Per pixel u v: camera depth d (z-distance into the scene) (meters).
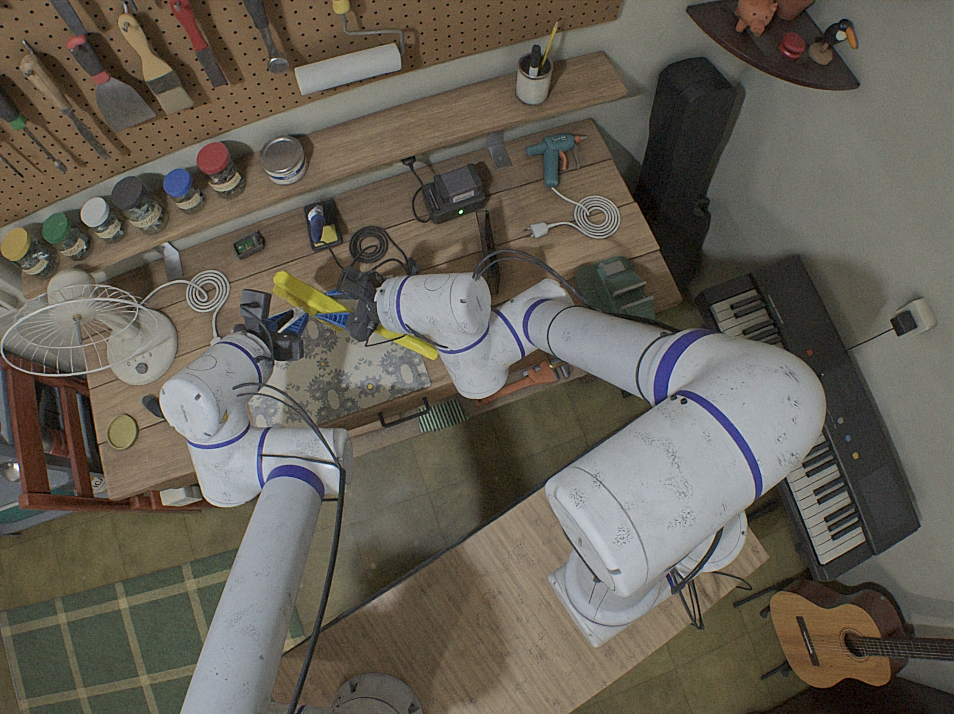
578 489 0.455
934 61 0.906
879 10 0.978
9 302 1.106
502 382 1.034
